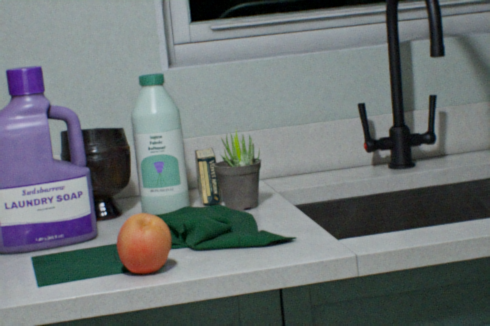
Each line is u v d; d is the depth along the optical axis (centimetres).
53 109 155.8
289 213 163.7
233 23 203.0
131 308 130.1
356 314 141.2
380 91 199.0
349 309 140.8
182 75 190.7
